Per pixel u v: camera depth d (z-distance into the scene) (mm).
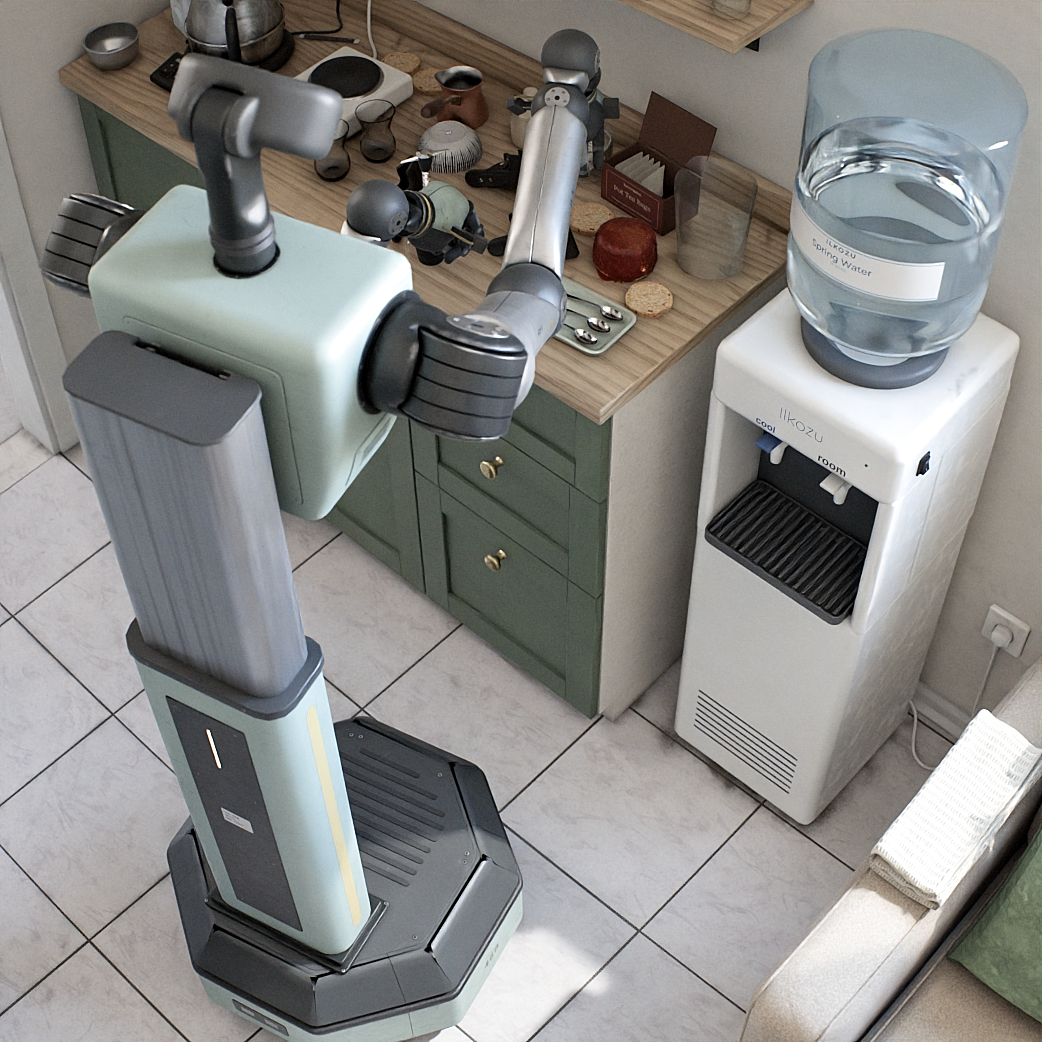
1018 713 2180
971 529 2537
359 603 3068
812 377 2082
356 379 1583
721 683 2627
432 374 1560
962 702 2819
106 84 2697
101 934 2615
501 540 2636
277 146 1459
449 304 2309
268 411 1603
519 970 2578
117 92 2679
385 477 2818
